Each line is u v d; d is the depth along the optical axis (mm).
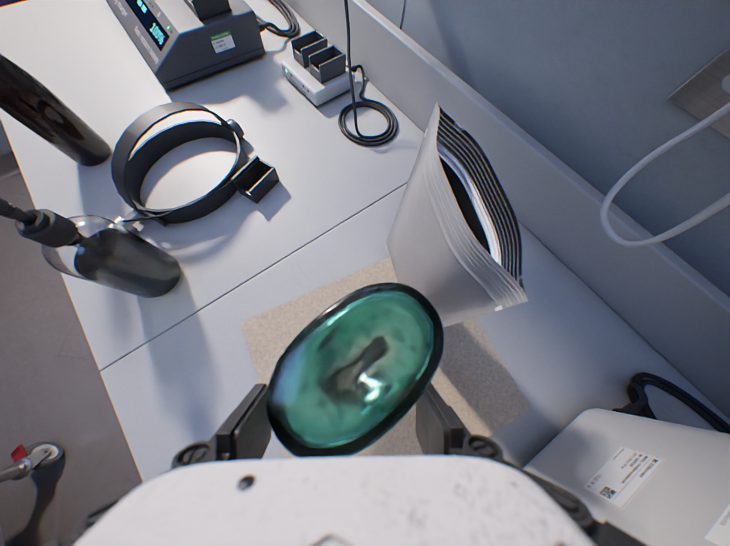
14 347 1129
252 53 493
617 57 254
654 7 221
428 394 112
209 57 459
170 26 422
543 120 336
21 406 1053
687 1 207
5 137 1320
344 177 420
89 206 381
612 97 272
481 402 308
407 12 405
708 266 285
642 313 329
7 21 519
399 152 443
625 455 217
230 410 296
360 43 465
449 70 371
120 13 479
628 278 319
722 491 161
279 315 334
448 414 96
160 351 315
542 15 281
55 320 1176
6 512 936
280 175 415
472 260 146
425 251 201
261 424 112
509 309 353
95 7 548
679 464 188
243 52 483
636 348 342
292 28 542
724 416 317
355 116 417
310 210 395
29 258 1273
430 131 184
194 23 424
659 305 307
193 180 405
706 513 156
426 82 398
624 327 351
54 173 398
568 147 330
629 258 305
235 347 321
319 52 435
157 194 393
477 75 372
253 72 498
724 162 237
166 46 425
